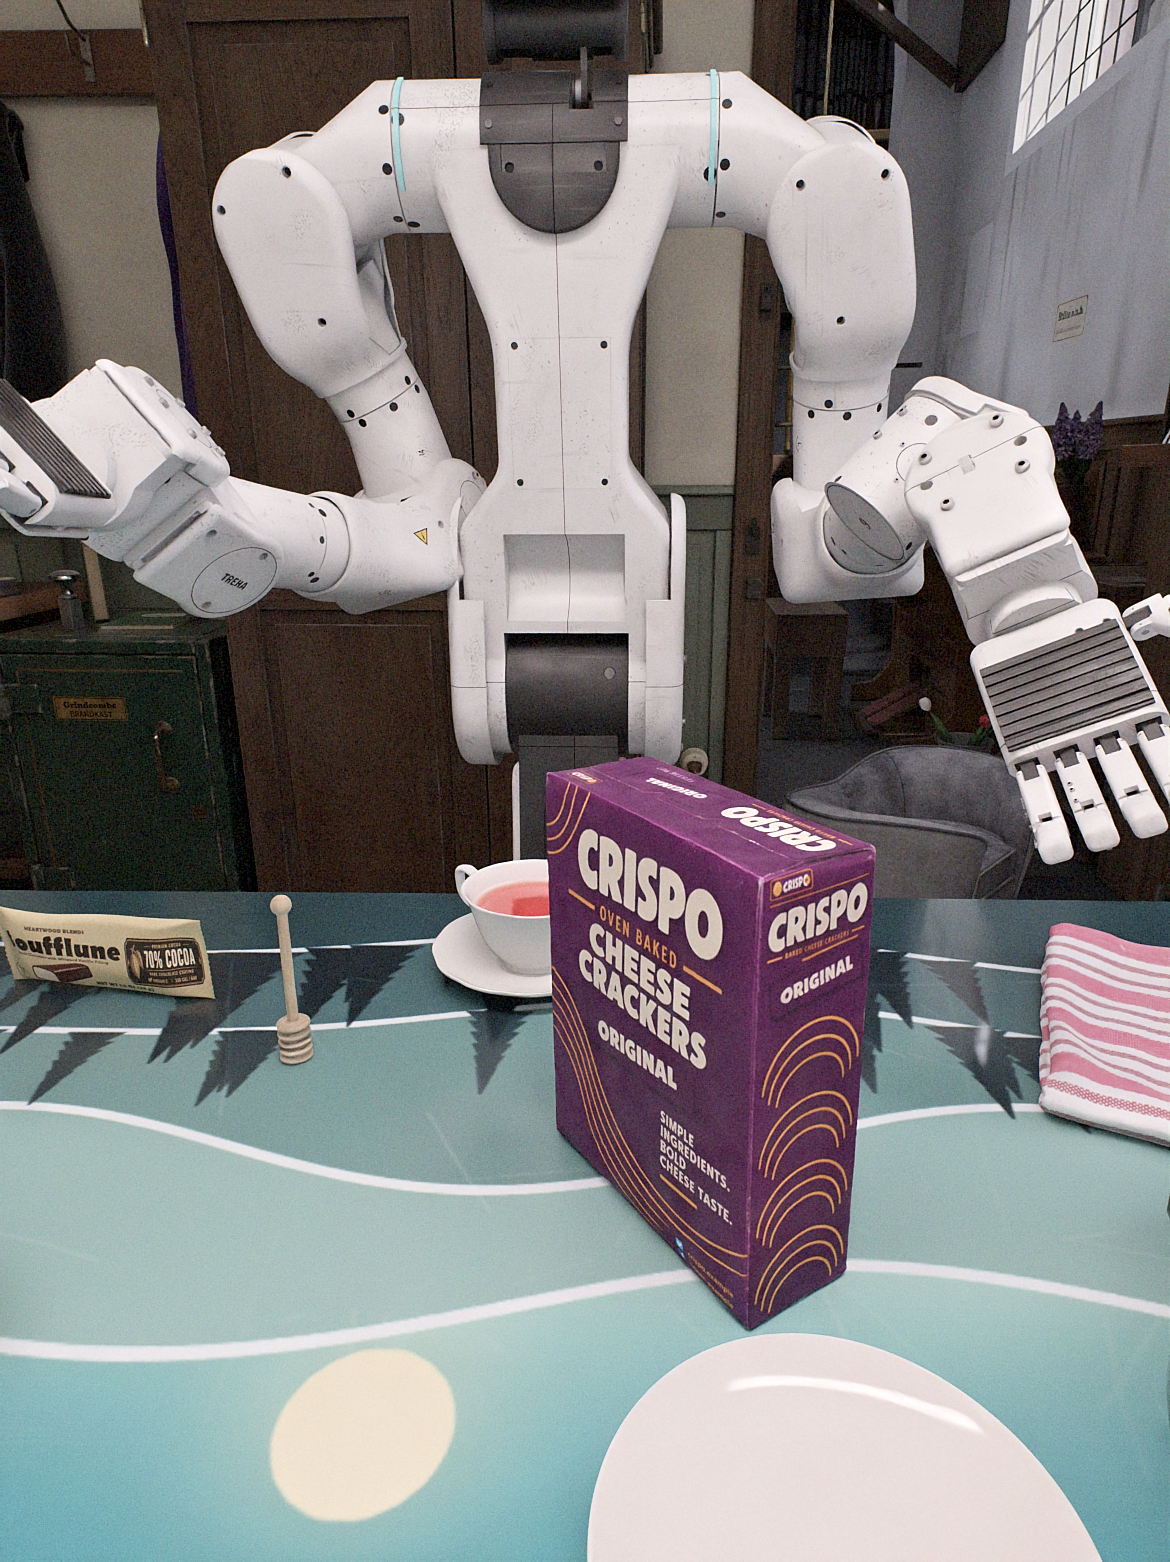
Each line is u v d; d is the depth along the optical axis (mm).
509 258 790
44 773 2062
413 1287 452
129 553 645
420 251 1690
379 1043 640
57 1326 435
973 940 772
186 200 1684
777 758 3953
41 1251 476
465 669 915
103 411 561
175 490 625
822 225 766
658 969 427
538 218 769
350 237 796
